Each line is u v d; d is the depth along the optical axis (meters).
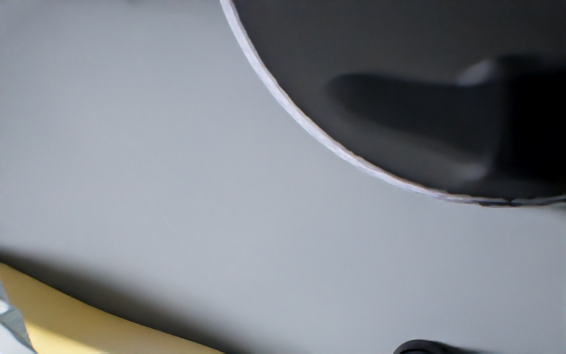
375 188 0.232
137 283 0.252
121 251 0.250
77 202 0.249
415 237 0.233
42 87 0.242
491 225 0.228
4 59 0.242
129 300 0.253
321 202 0.235
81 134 0.243
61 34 0.237
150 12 0.231
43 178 0.249
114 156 0.243
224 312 0.249
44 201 0.251
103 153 0.244
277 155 0.234
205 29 0.229
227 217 0.241
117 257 0.251
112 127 0.241
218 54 0.230
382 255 0.236
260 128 0.233
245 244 0.242
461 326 0.237
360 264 0.238
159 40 0.232
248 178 0.237
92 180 0.246
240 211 0.240
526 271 0.230
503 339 0.235
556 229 0.225
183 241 0.246
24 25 0.238
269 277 0.244
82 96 0.240
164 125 0.238
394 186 0.230
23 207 0.252
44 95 0.242
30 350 0.103
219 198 0.240
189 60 0.232
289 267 0.242
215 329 0.251
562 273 0.228
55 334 0.237
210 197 0.241
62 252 0.254
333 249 0.238
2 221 0.255
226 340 0.251
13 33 0.240
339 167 0.232
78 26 0.236
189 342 0.251
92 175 0.246
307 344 0.246
